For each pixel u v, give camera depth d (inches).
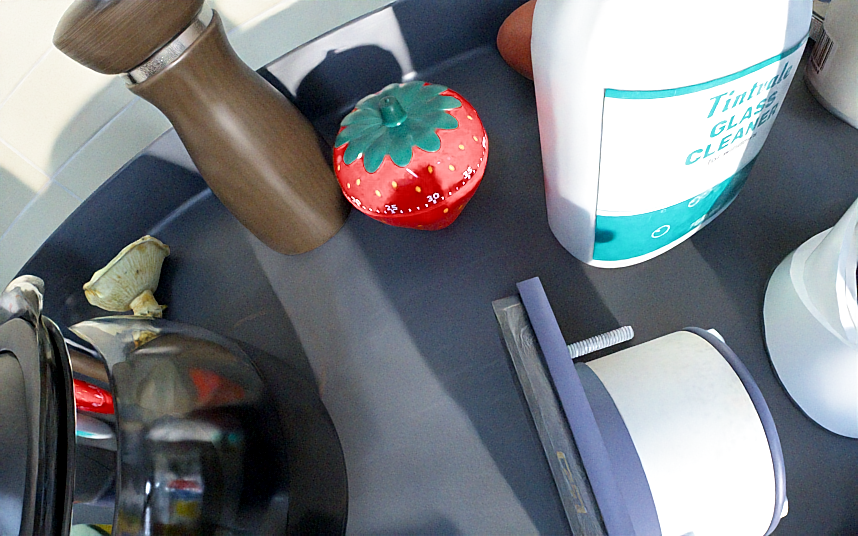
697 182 5.42
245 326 8.36
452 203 6.51
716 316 6.95
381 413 7.42
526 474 6.80
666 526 3.84
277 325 8.23
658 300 7.18
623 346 7.08
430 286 7.89
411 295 7.91
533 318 4.19
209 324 8.56
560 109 4.45
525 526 6.60
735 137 4.83
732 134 4.72
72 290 9.60
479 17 8.52
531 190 8.11
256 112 5.68
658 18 3.03
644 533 3.81
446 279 7.88
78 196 13.50
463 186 6.42
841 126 7.53
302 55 7.74
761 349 6.68
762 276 6.99
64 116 10.21
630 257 6.87
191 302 8.83
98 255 9.27
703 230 7.38
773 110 4.84
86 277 9.58
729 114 4.26
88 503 2.99
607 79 3.68
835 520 5.74
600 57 3.50
